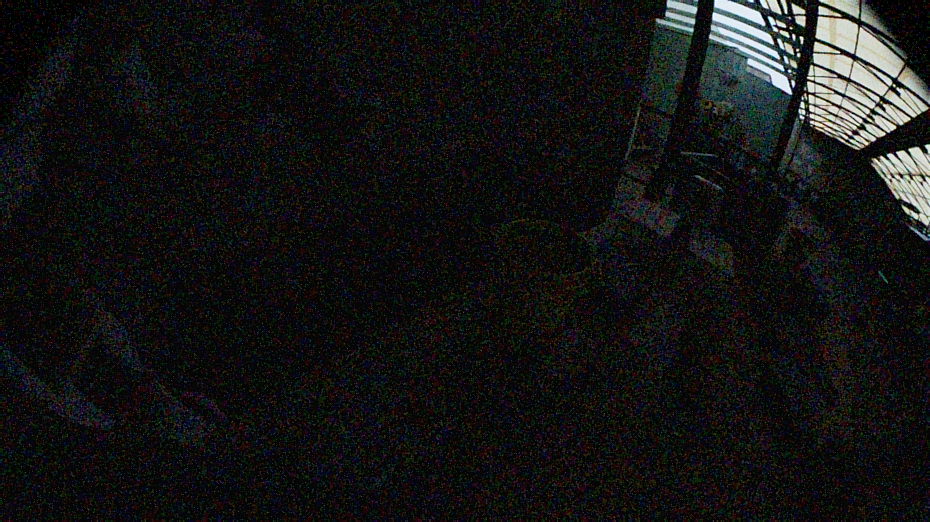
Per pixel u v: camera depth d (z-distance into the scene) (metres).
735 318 0.413
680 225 0.477
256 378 0.995
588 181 1.617
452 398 0.300
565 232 0.326
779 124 2.671
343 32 0.480
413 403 0.262
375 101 0.301
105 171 0.295
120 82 0.131
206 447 0.243
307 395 0.291
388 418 0.252
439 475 0.254
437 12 0.560
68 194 0.233
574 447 0.258
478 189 1.162
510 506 0.223
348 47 0.521
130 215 0.411
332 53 0.510
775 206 0.620
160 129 0.253
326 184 0.767
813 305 0.373
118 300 0.484
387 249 1.071
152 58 0.215
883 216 3.787
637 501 0.238
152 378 0.324
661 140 4.068
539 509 0.232
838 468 0.218
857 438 1.113
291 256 0.834
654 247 0.459
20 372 0.105
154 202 0.447
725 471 0.252
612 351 0.327
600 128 1.360
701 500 0.235
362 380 0.273
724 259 0.424
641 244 0.470
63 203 0.231
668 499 0.238
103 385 0.258
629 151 3.421
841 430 0.282
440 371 0.319
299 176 0.697
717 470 0.253
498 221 1.363
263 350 0.952
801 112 3.961
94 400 0.238
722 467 0.255
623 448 0.269
